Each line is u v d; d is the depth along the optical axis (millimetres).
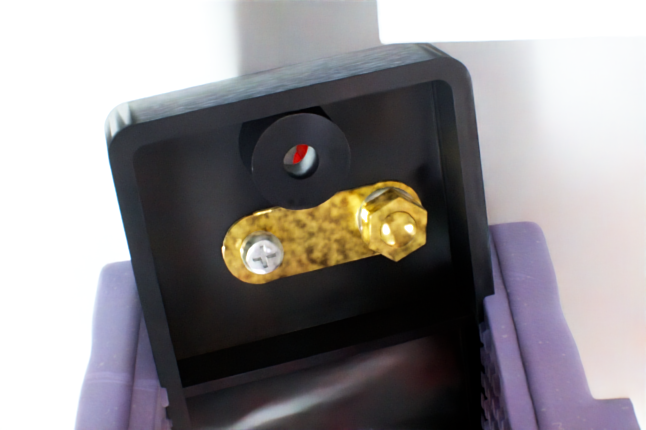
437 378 180
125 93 193
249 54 188
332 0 183
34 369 217
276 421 176
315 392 176
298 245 166
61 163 199
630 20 94
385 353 176
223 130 159
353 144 164
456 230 168
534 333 158
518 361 155
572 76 184
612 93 184
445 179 168
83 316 211
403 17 96
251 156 152
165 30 187
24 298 211
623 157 188
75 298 210
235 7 185
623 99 184
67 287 209
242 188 163
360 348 166
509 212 194
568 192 192
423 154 167
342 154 154
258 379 164
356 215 167
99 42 189
